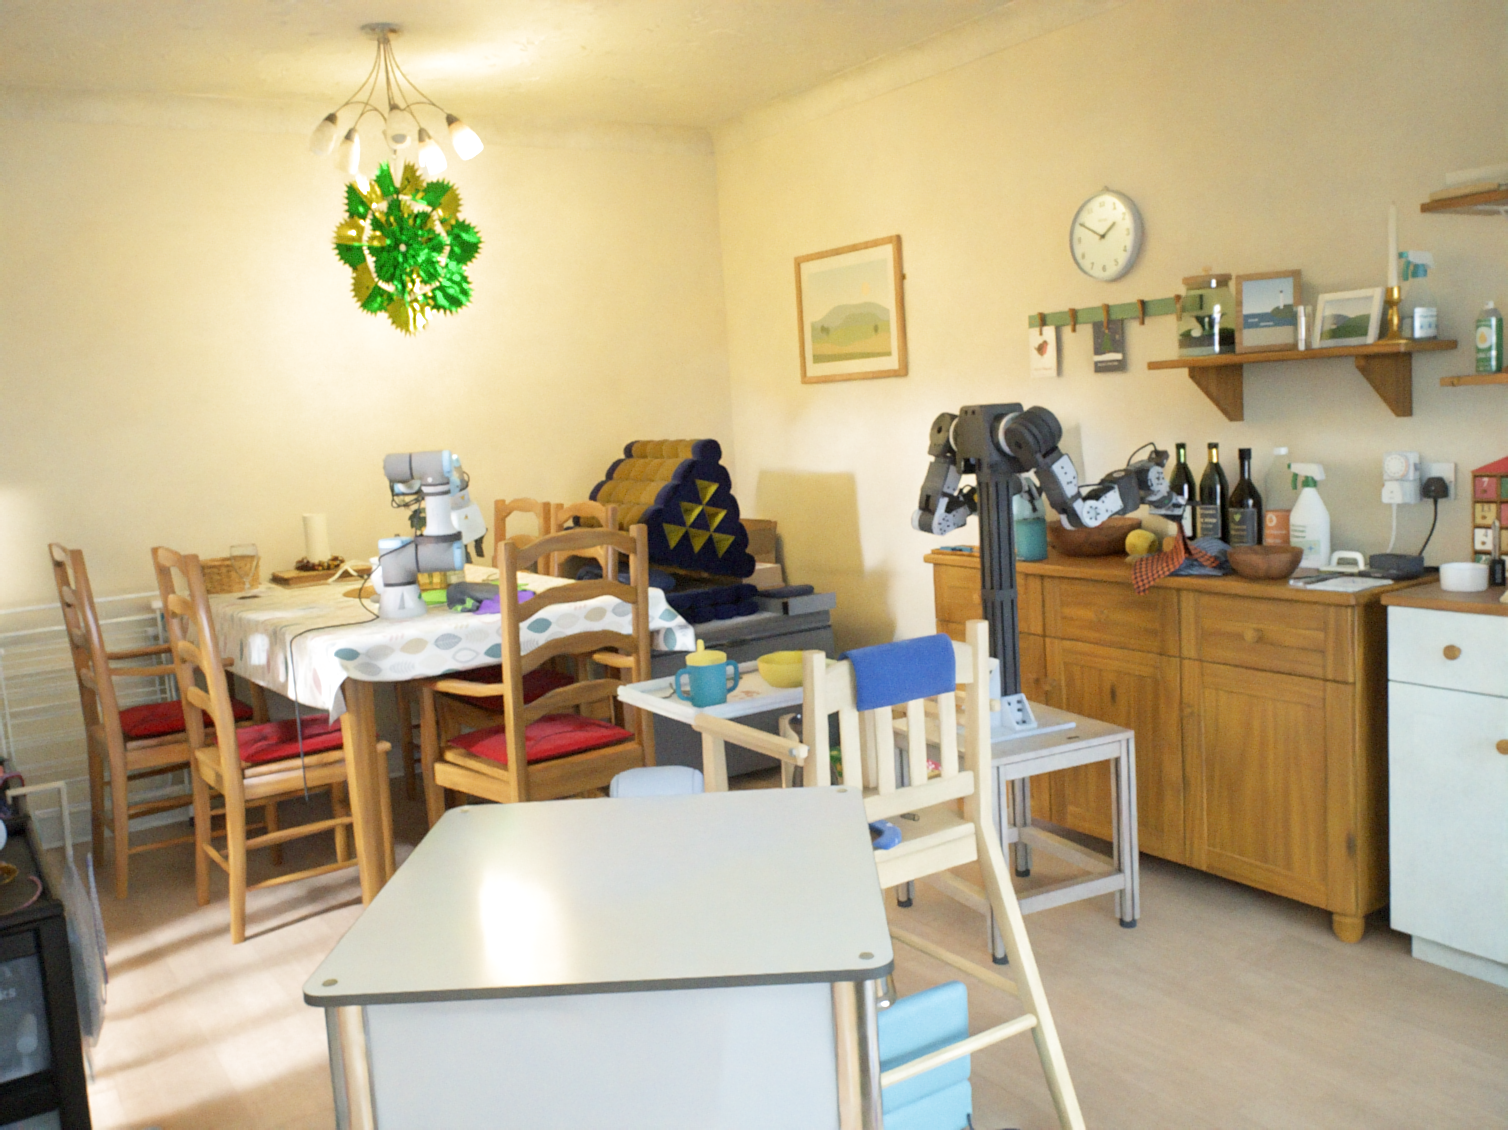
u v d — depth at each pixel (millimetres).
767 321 5285
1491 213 2836
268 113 4492
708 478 4382
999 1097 2408
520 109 4812
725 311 5539
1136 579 3253
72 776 4321
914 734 2127
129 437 4348
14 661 4180
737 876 1143
